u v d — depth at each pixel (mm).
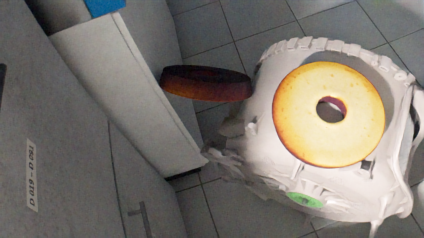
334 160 715
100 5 680
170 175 1149
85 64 742
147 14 1051
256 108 892
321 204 900
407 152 949
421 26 1721
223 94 845
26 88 455
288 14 1802
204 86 828
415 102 970
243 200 1157
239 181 991
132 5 873
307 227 1045
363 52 947
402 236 1054
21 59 466
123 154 788
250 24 1761
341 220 1011
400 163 891
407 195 818
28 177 365
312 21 1765
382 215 779
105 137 720
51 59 583
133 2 896
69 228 405
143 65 825
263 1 1872
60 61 623
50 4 621
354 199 847
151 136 985
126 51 776
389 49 1631
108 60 767
